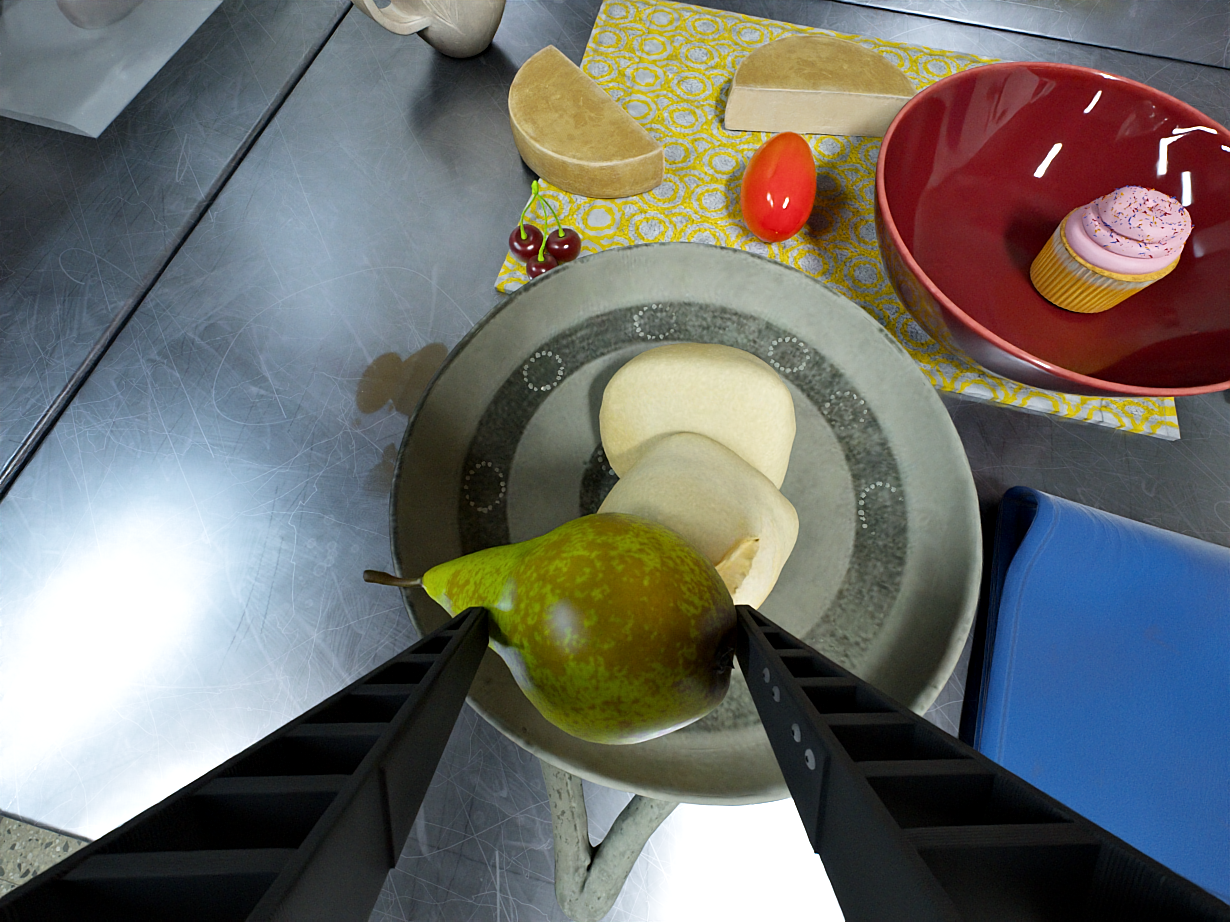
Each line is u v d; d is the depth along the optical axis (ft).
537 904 0.666
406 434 0.652
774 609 0.710
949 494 0.665
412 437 0.655
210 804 0.199
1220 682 0.719
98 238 1.030
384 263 1.022
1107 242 0.821
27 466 0.860
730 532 0.503
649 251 0.772
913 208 0.998
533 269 0.930
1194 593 0.725
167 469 0.863
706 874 0.681
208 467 0.866
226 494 0.850
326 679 0.755
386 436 0.892
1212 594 0.719
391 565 0.815
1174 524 0.864
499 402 0.755
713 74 1.219
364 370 0.937
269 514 0.840
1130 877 0.173
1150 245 0.800
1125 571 0.752
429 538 0.646
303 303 0.985
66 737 0.722
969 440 0.911
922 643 0.607
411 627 0.783
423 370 0.939
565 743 0.555
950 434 0.671
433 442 0.684
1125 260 0.820
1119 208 0.807
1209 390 0.687
